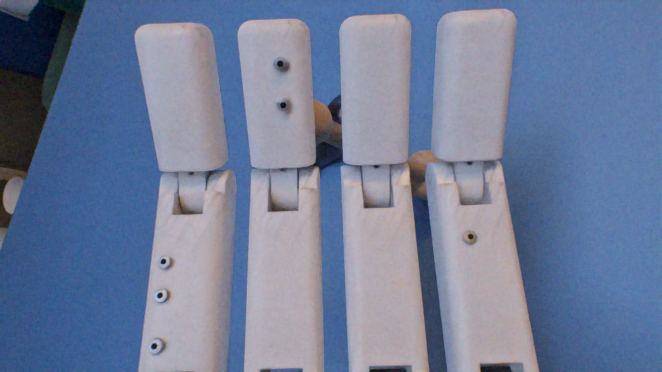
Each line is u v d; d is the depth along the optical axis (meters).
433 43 0.210
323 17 0.255
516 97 0.183
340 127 0.118
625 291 0.152
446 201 0.088
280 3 0.279
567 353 0.159
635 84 0.160
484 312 0.080
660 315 0.146
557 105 0.174
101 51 0.418
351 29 0.079
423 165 0.175
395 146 0.087
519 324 0.079
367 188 0.091
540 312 0.166
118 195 0.360
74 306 0.373
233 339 0.258
